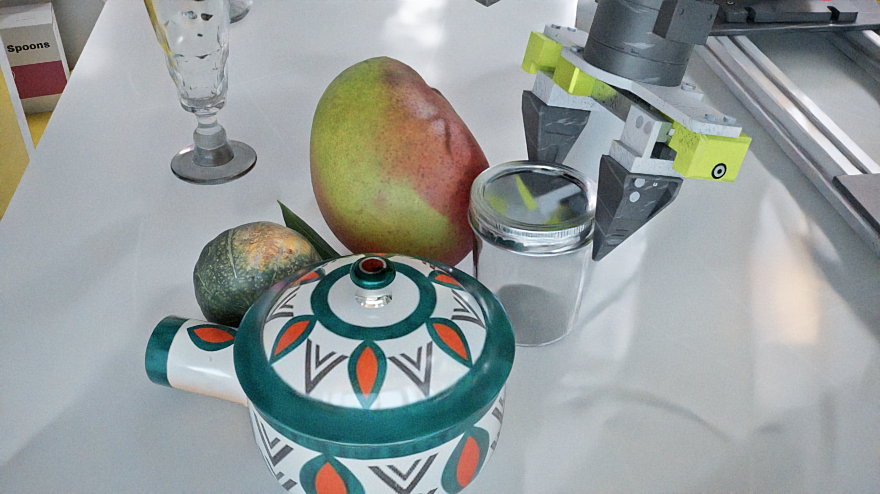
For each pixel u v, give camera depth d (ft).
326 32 2.854
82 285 1.788
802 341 1.681
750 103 2.424
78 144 2.248
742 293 1.796
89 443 1.454
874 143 2.310
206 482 1.393
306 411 1.222
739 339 1.683
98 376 1.579
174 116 2.377
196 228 1.955
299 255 1.542
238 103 2.443
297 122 2.359
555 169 1.634
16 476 1.397
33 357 1.617
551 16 2.992
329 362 1.226
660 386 1.579
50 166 2.159
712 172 1.335
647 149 1.372
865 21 2.681
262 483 1.393
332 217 1.671
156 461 1.426
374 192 1.605
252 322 1.375
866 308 1.763
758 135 2.336
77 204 2.026
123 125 2.332
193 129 2.320
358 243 1.667
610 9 1.429
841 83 2.600
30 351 1.629
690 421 1.512
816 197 2.094
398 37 2.830
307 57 2.696
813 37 2.877
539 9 3.043
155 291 1.775
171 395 1.544
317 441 1.221
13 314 1.712
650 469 1.427
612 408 1.534
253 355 1.311
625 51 1.424
